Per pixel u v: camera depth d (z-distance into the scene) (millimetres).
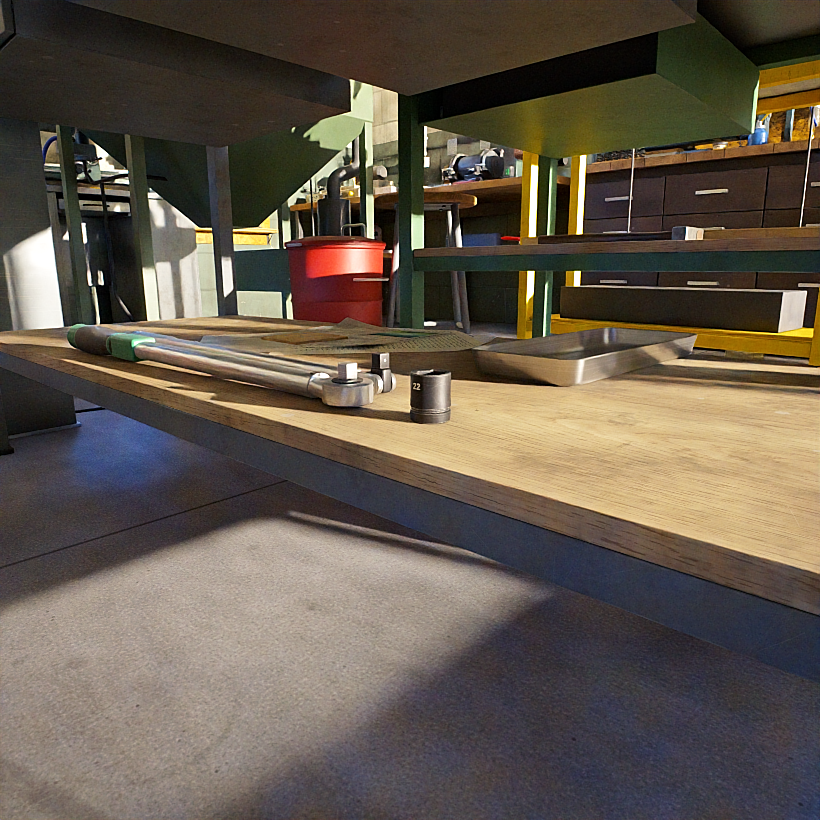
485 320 4321
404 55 866
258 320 1426
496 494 336
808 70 1290
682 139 1386
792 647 243
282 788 443
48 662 586
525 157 1881
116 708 525
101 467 1178
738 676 561
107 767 460
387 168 4710
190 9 700
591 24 753
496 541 342
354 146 2175
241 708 526
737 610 256
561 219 3783
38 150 1330
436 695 542
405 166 1263
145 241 1578
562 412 499
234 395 575
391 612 675
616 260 994
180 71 925
